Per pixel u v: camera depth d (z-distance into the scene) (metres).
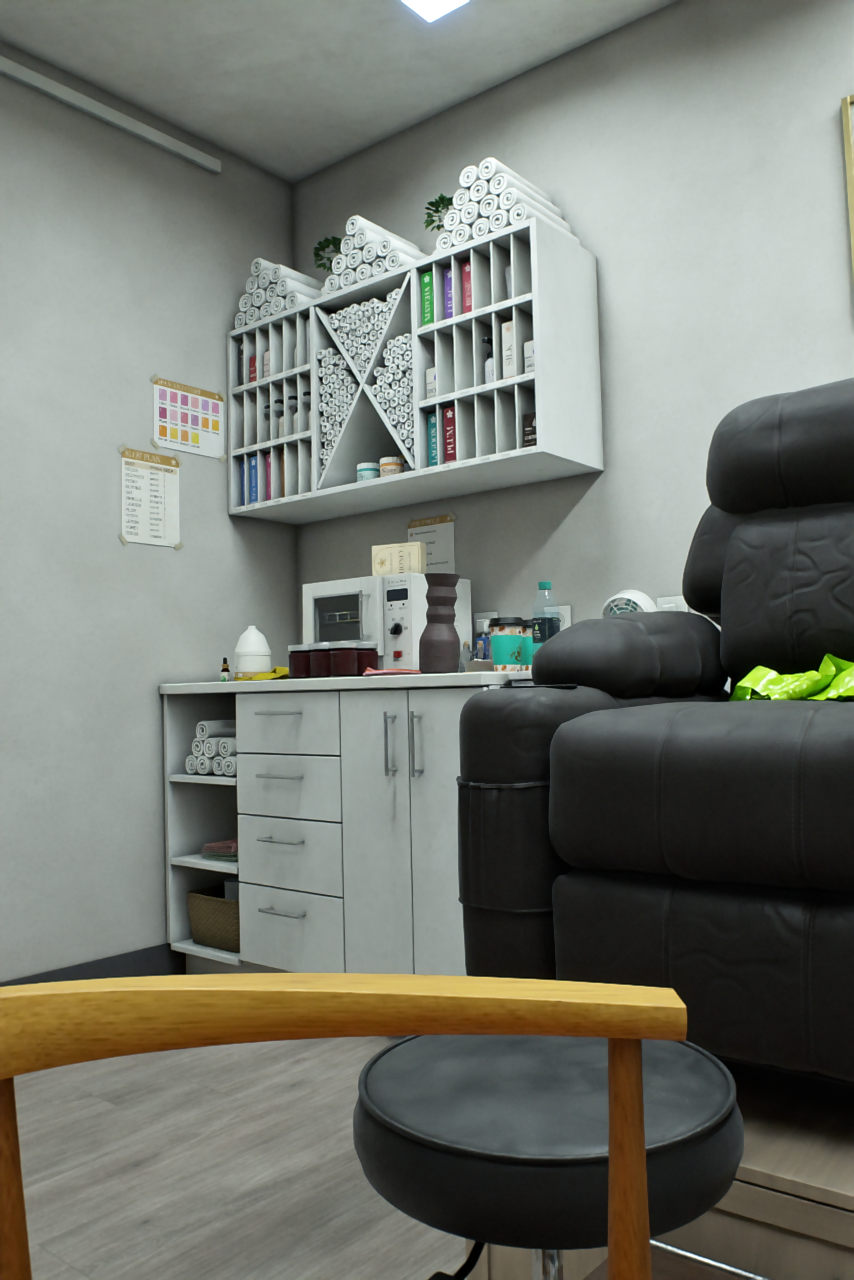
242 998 0.551
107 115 2.963
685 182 2.617
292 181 3.567
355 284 2.945
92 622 2.885
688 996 1.204
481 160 3.046
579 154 2.825
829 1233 1.060
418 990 0.570
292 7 2.637
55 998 0.525
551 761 1.355
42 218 2.809
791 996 1.127
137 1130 1.961
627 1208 0.566
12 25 2.663
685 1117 0.792
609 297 2.757
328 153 3.384
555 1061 0.904
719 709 1.256
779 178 2.456
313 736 2.636
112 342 2.976
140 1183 1.740
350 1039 2.477
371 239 2.942
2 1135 0.510
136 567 3.010
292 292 3.140
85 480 2.887
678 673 1.694
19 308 2.745
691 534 2.592
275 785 2.725
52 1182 1.744
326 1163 1.810
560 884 1.344
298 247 3.558
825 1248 1.068
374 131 3.256
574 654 1.569
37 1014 0.518
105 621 2.919
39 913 2.715
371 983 0.579
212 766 2.967
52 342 2.821
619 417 2.731
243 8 2.635
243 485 3.294
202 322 3.243
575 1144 0.750
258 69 2.905
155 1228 1.586
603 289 2.769
